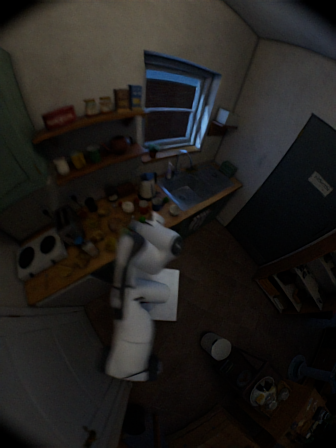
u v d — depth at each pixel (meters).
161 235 0.407
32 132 0.342
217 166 1.663
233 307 1.501
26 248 0.651
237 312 1.463
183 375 0.977
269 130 0.906
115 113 0.509
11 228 0.602
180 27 0.247
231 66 0.582
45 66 0.177
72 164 0.664
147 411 0.642
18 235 0.684
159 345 1.176
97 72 0.348
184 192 1.502
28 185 0.376
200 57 0.469
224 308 1.489
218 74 0.662
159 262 0.393
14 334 0.291
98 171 0.869
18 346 0.265
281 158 0.962
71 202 0.899
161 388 0.860
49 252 0.688
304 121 0.581
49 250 0.689
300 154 0.778
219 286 1.654
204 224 1.991
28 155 0.300
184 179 1.456
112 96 0.507
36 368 0.267
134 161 1.012
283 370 0.891
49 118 0.318
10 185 0.311
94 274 0.900
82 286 0.824
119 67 0.378
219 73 0.628
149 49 0.343
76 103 0.425
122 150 0.710
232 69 0.612
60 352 0.518
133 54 0.341
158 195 1.188
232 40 0.352
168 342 1.208
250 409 0.459
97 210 1.015
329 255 0.727
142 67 0.431
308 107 0.477
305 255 0.981
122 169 1.002
